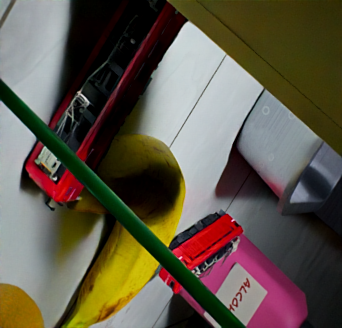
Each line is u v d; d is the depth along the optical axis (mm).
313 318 726
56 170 304
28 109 184
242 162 592
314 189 657
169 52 368
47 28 271
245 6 234
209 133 486
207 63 416
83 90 302
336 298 720
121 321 562
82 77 305
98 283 433
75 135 302
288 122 516
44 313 424
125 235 411
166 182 370
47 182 307
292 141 515
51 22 271
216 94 456
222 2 241
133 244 414
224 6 241
